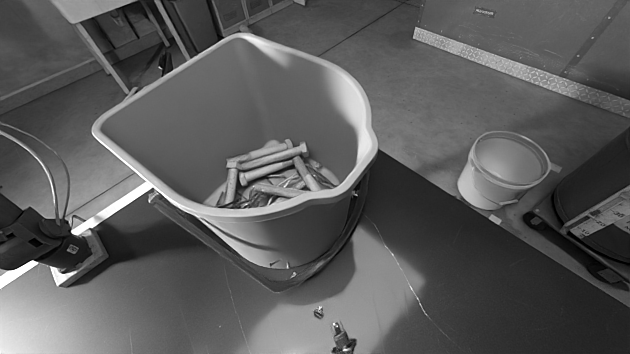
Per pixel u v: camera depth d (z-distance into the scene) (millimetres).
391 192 578
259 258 446
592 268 1153
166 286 494
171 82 429
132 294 490
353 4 2777
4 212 393
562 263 1206
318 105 488
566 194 1123
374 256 502
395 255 501
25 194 1623
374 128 1750
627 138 903
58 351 446
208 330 449
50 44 2081
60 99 2154
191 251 530
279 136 655
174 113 453
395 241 516
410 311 446
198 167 538
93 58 2301
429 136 1682
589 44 1585
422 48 2239
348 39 2392
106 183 1631
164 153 468
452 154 1590
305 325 444
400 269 486
